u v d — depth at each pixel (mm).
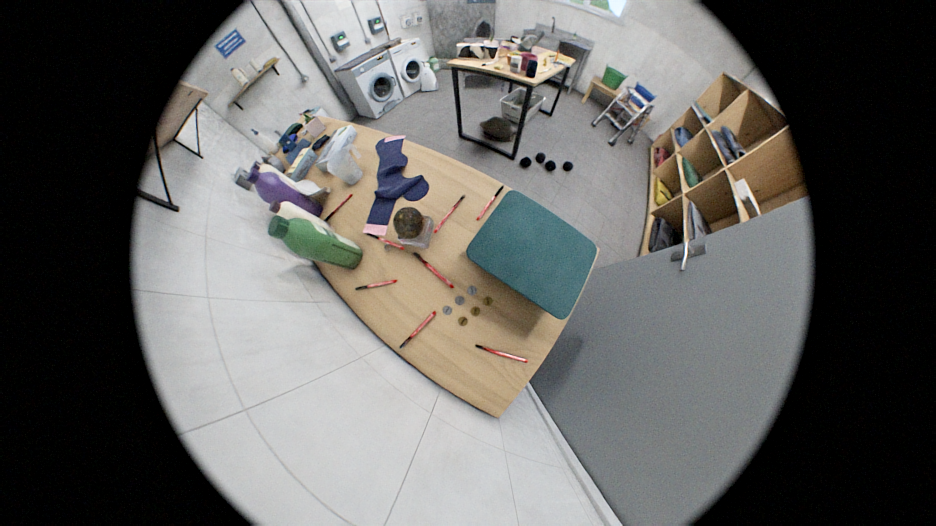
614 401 317
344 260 380
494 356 388
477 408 369
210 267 95
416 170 510
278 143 678
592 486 142
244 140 619
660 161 1408
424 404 284
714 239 225
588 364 534
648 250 1243
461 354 390
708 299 201
